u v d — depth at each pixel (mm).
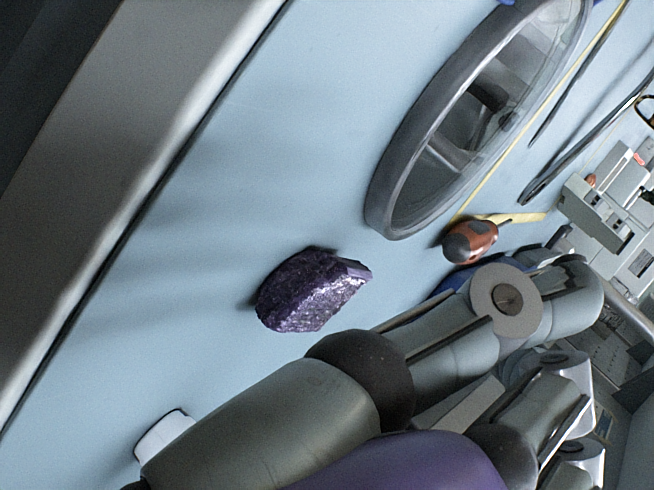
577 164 851
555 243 1167
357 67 266
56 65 258
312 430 134
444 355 158
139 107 217
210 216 259
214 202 255
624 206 1260
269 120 245
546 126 566
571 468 182
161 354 309
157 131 215
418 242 514
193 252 268
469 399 1165
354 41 251
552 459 183
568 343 1876
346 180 334
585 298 178
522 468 142
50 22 258
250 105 229
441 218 518
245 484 125
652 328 1151
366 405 144
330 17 229
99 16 251
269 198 286
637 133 1151
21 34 320
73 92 225
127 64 218
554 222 1062
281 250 332
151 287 261
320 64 245
